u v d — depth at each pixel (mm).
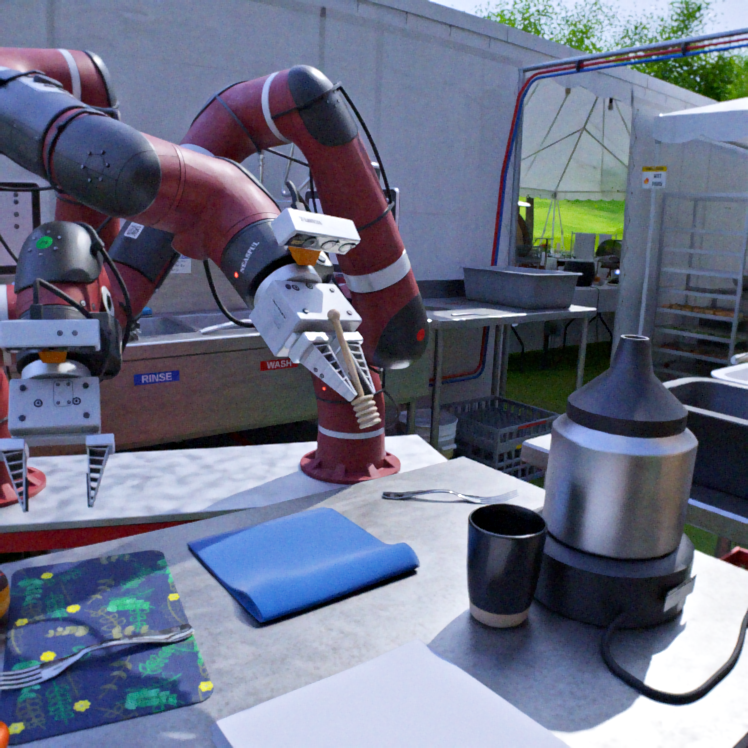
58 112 597
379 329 1056
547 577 646
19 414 585
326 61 2987
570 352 7143
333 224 617
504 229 3916
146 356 1986
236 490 1216
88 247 683
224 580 676
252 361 2220
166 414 2066
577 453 621
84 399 614
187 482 1241
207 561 712
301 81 866
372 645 585
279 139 926
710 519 909
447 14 3366
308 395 2384
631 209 4689
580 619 623
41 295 632
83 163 568
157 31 2502
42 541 1044
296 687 523
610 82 4299
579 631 612
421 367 2692
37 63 802
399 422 3146
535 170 15983
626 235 4707
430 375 3773
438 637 600
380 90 3195
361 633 603
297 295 599
